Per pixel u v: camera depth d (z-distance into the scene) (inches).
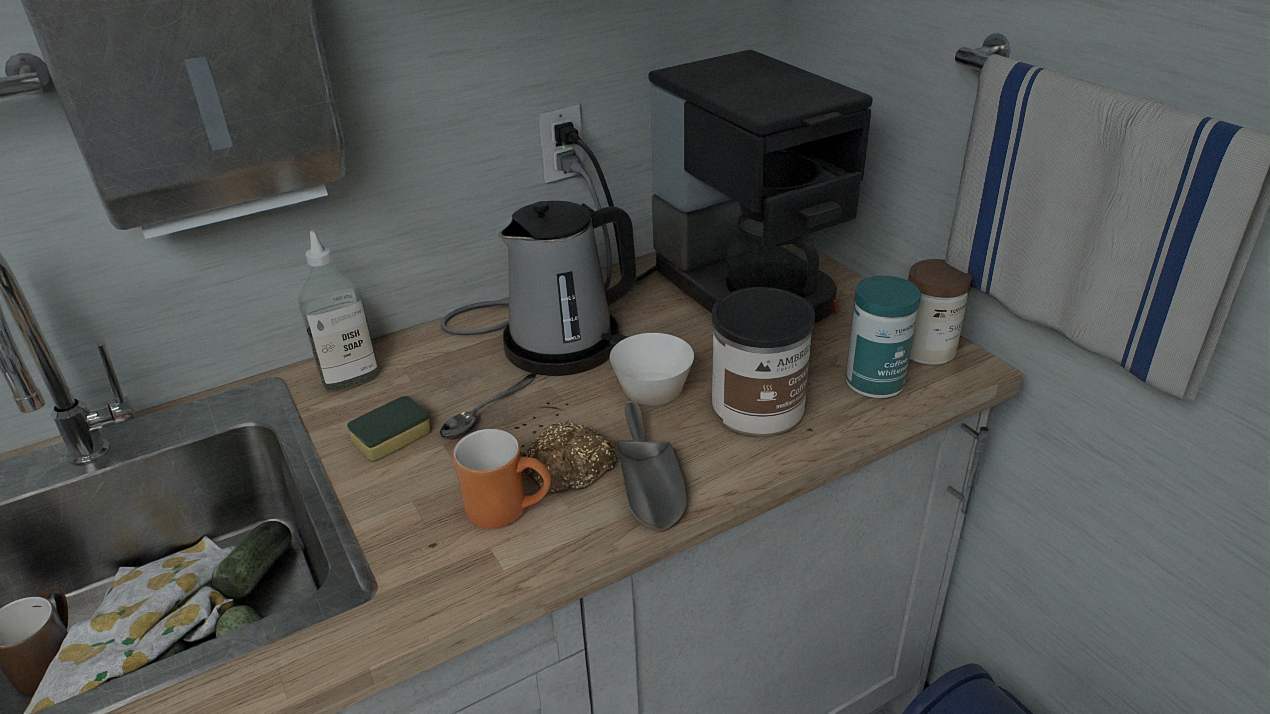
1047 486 54.89
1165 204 40.14
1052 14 44.97
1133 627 52.51
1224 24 38.27
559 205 52.48
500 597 40.06
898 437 48.81
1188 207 39.02
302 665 37.50
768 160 56.31
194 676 37.25
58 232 45.97
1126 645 53.38
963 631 66.32
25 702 44.38
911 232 58.23
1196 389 42.41
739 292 48.71
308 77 43.45
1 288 42.91
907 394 50.98
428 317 59.23
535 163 57.75
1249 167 36.44
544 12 53.27
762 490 45.03
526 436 49.19
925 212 56.61
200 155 42.70
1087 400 50.36
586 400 51.64
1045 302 47.44
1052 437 53.36
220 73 41.46
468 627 38.93
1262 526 43.74
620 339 53.74
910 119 55.29
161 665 37.65
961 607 65.66
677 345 52.55
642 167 62.04
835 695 64.37
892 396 50.88
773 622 55.24
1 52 41.29
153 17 39.12
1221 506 45.29
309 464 47.77
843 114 50.16
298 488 46.46
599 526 43.41
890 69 55.44
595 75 56.90
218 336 52.76
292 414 51.33
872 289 48.96
